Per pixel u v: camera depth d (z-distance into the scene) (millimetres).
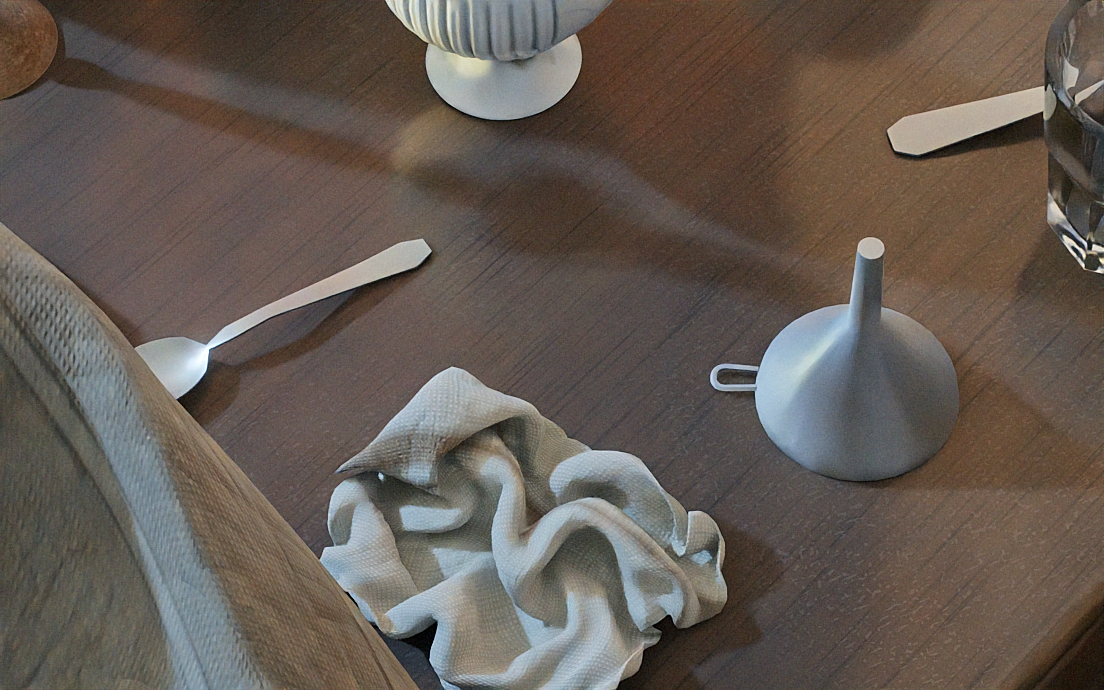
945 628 1107
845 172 1222
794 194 1216
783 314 1184
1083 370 1167
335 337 1184
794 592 1116
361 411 1165
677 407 1162
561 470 1125
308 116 1244
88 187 1227
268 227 1214
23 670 898
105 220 1218
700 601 1112
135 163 1233
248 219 1216
